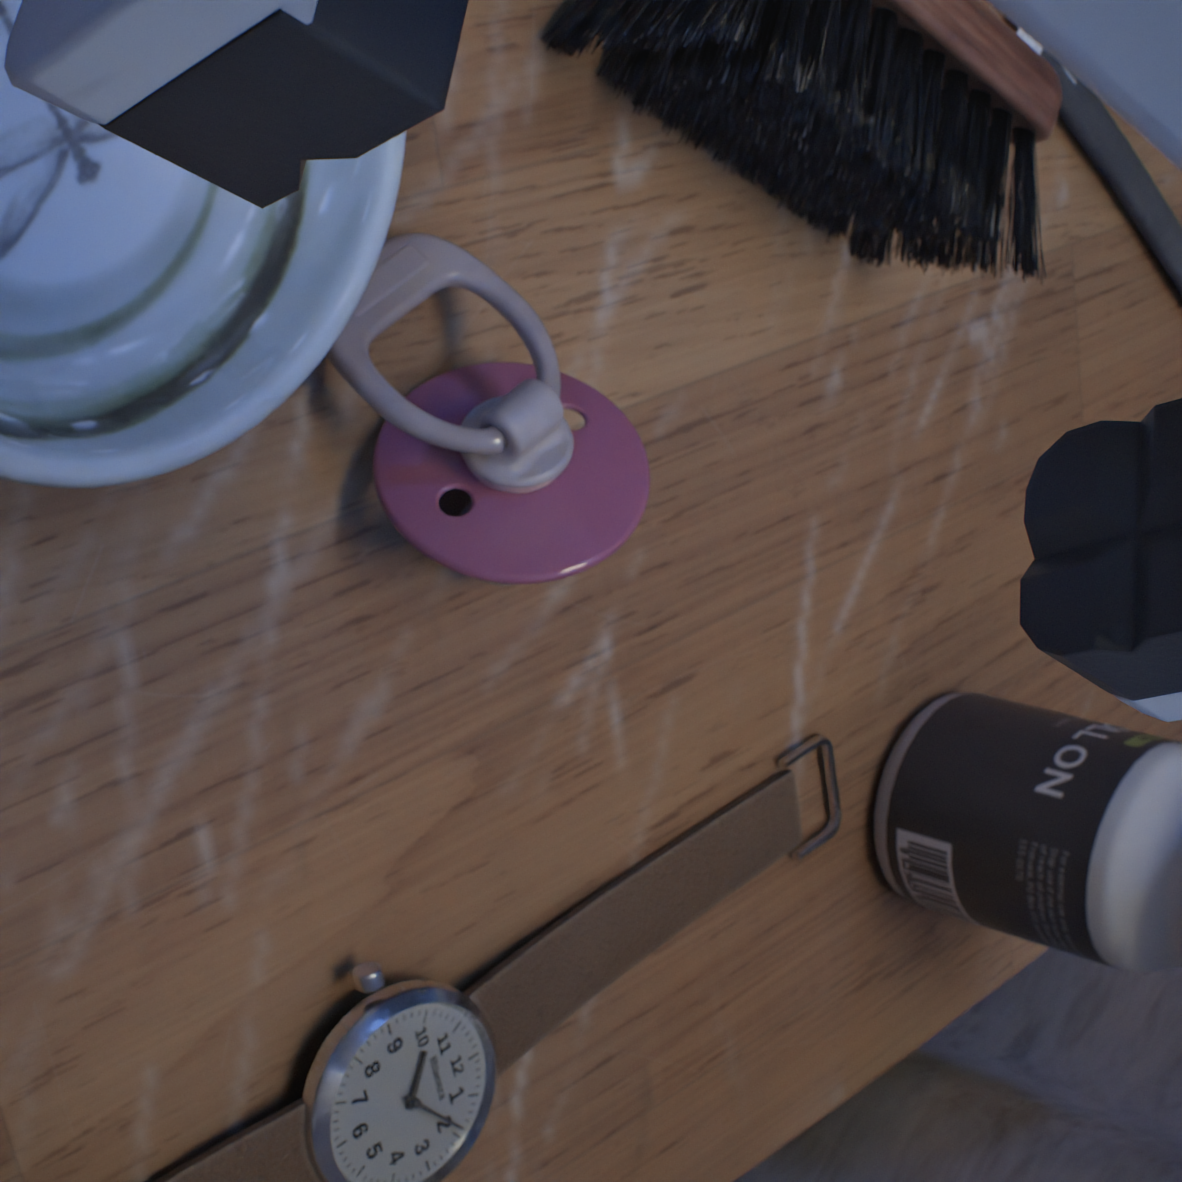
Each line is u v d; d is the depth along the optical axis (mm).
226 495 308
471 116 327
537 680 359
